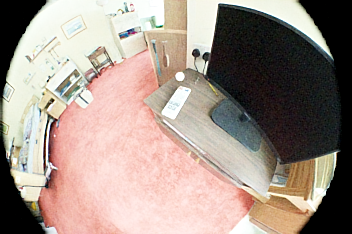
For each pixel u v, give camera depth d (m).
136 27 1.602
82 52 1.228
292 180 0.110
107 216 0.469
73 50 1.014
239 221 0.380
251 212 0.384
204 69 0.526
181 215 0.521
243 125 0.329
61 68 0.873
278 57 0.096
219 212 0.489
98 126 1.036
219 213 0.483
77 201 0.482
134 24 1.459
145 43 2.107
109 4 0.818
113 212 0.509
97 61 1.637
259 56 0.142
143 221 0.488
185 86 0.484
